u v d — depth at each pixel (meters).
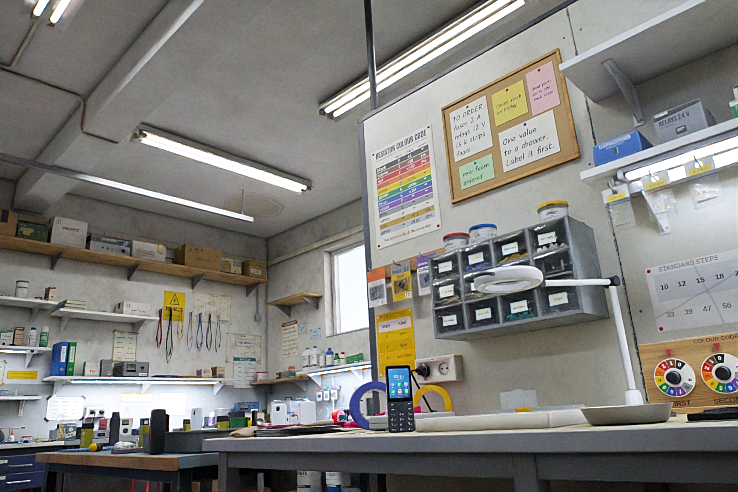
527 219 1.567
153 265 4.742
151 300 4.857
